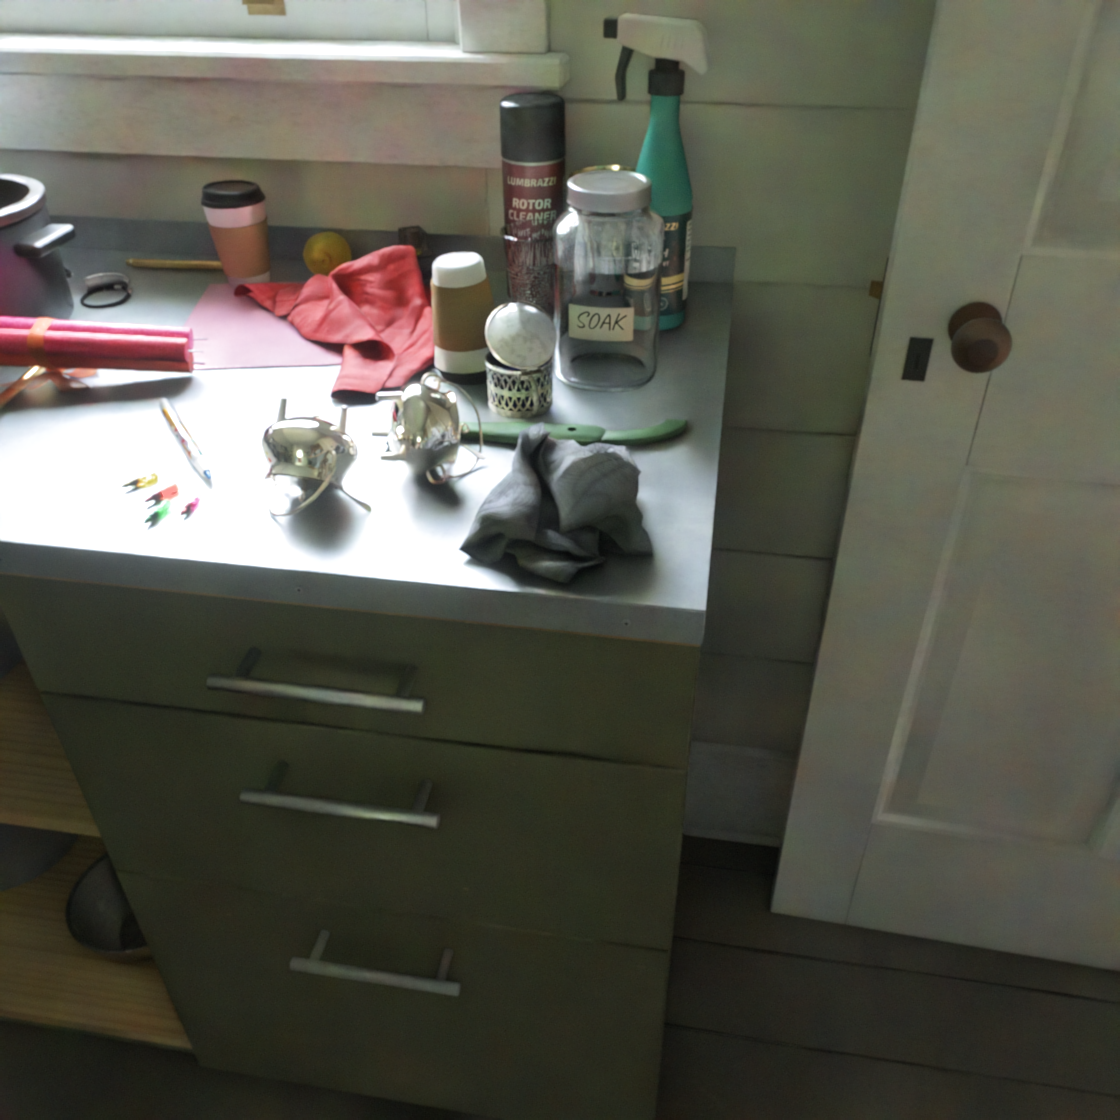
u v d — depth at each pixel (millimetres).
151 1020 1256
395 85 1042
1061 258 888
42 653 826
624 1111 1110
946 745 1246
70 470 792
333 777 856
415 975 1018
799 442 1220
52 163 1173
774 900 1483
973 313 926
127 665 817
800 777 1325
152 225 1191
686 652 708
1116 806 1246
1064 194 866
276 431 709
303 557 693
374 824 884
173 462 801
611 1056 1046
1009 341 887
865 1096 1289
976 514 1060
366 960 1018
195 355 964
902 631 1156
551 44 1009
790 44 973
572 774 803
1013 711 1194
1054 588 1086
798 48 974
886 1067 1319
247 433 839
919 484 1044
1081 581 1074
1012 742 1222
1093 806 1262
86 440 831
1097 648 1119
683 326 1017
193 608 766
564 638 720
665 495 756
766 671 1440
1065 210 873
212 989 1106
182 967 1089
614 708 752
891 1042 1347
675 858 842
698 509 740
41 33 1136
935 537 1076
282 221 1167
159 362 911
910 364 970
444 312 873
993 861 1343
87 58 1050
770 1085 1301
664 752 771
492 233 1133
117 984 1296
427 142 1070
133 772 899
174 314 1052
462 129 1056
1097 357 932
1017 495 1036
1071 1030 1359
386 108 1057
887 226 1056
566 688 749
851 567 1120
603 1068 1063
